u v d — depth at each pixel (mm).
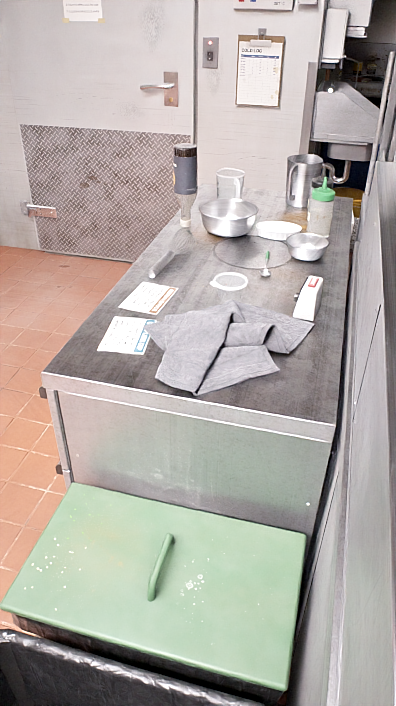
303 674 877
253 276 1328
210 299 1229
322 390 958
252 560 966
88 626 861
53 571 943
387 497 428
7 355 2549
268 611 886
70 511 1053
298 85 2592
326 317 1168
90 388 985
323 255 1436
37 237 3457
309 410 913
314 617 861
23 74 2881
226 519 1041
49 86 2882
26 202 3312
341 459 792
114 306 1199
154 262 1389
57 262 3399
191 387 934
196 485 1058
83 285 3145
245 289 1271
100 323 1139
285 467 966
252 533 1014
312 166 1660
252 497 1034
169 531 1017
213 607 891
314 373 1000
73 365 1014
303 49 2499
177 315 1133
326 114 2679
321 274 1341
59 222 3348
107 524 1028
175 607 891
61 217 3324
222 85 2684
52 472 1943
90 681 852
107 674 822
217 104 2742
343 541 651
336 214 1695
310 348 1068
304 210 1722
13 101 3018
